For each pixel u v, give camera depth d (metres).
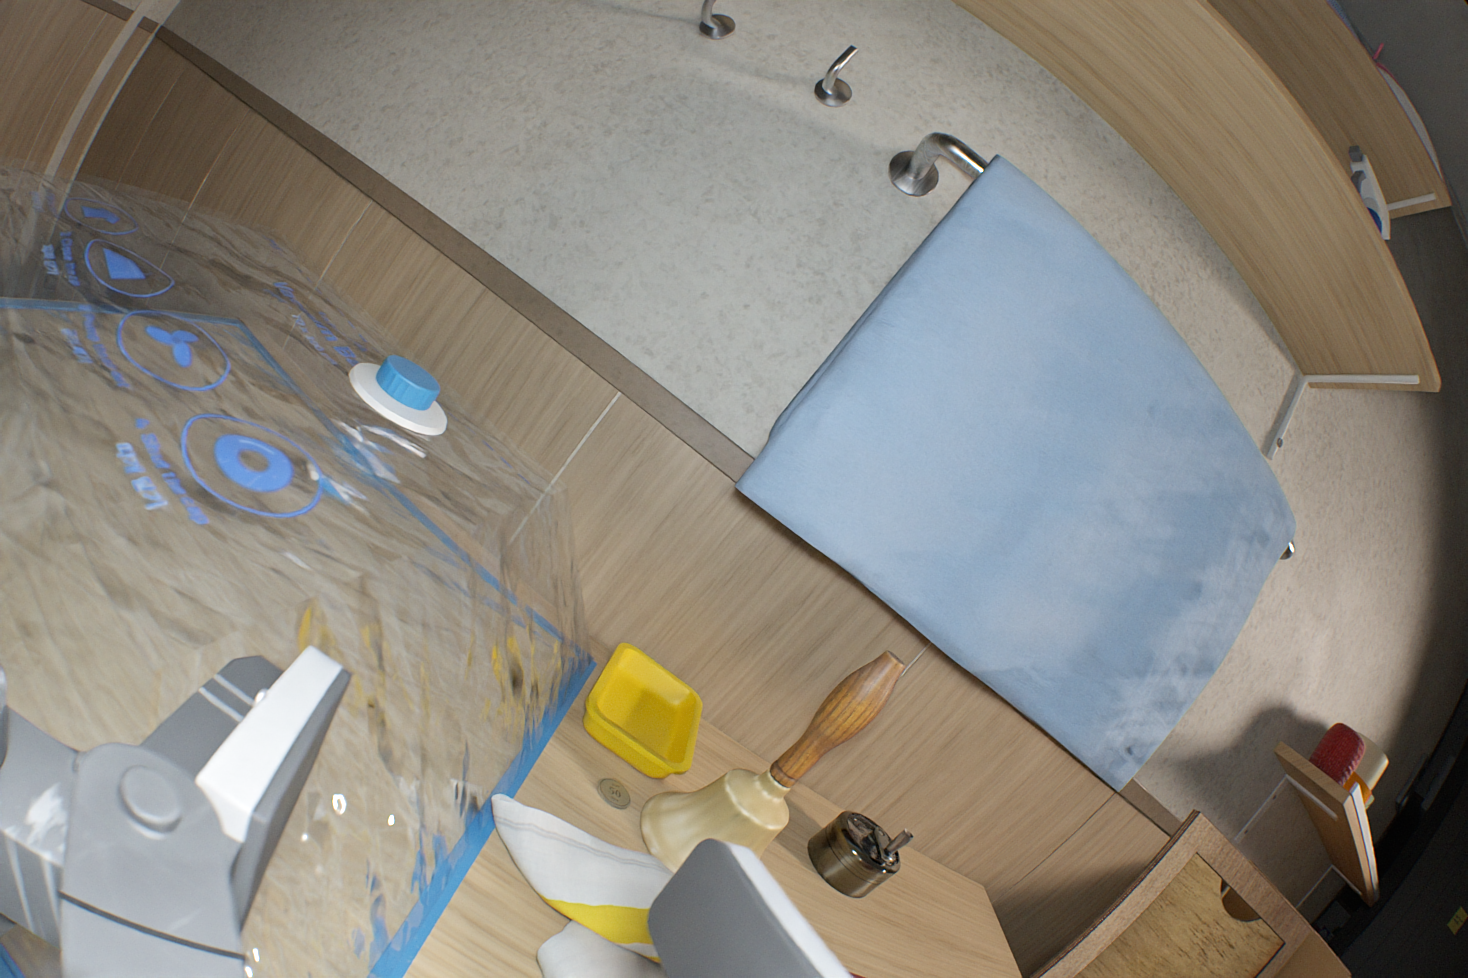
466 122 0.394
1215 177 0.305
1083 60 0.315
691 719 0.385
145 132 0.396
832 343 0.406
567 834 0.214
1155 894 0.179
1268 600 0.410
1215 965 0.145
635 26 0.376
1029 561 0.321
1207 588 0.309
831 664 0.436
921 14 0.360
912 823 0.454
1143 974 0.164
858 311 0.402
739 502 0.423
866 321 0.308
